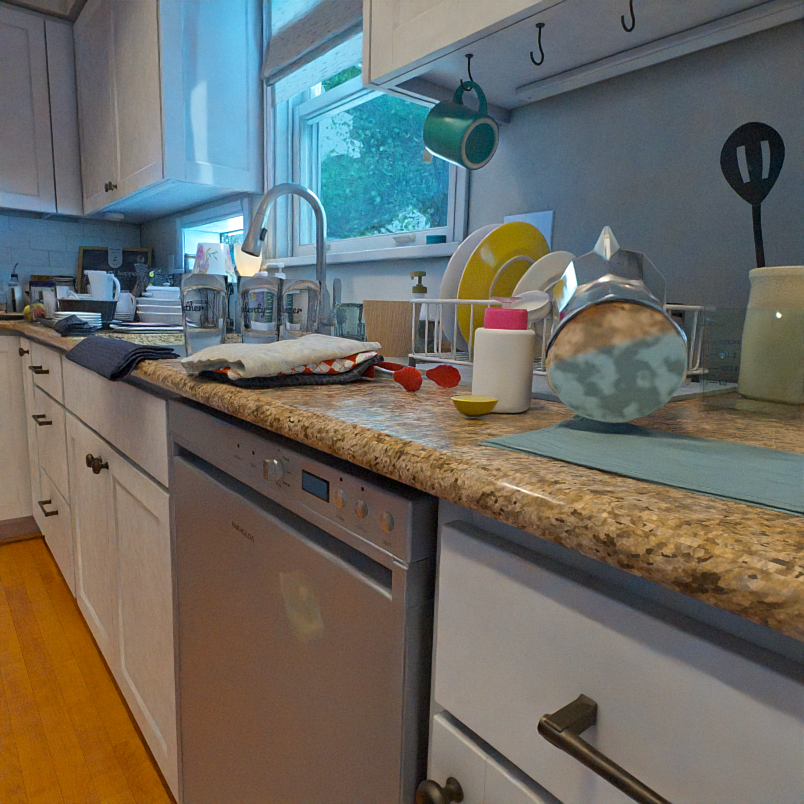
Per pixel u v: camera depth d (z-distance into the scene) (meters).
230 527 0.756
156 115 1.775
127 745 1.357
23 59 2.434
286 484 0.623
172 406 0.900
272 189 1.474
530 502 0.348
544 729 0.328
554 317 0.623
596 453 0.418
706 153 0.870
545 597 0.366
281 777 0.691
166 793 1.229
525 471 0.374
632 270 0.541
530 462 0.397
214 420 0.771
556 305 0.583
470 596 0.419
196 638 0.896
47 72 2.500
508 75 0.975
